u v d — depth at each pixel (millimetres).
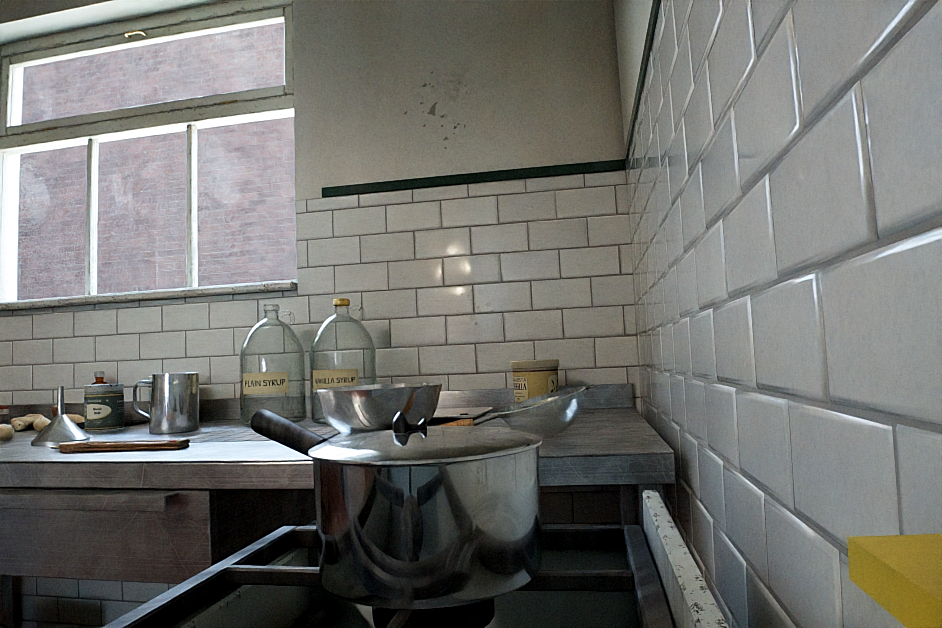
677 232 844
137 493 987
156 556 992
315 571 515
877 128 266
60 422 1289
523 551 453
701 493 765
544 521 1613
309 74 1809
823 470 356
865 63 275
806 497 386
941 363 228
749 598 542
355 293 1739
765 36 411
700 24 607
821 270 346
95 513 1015
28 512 1037
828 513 350
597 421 1300
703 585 358
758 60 436
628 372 1604
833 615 346
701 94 627
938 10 213
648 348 1318
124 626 411
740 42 473
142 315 1845
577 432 1132
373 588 424
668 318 983
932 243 230
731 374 575
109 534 1009
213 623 494
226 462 978
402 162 1744
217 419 1766
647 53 998
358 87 1781
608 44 1670
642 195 1254
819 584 367
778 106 395
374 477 426
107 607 1804
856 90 285
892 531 274
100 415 1540
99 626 1807
